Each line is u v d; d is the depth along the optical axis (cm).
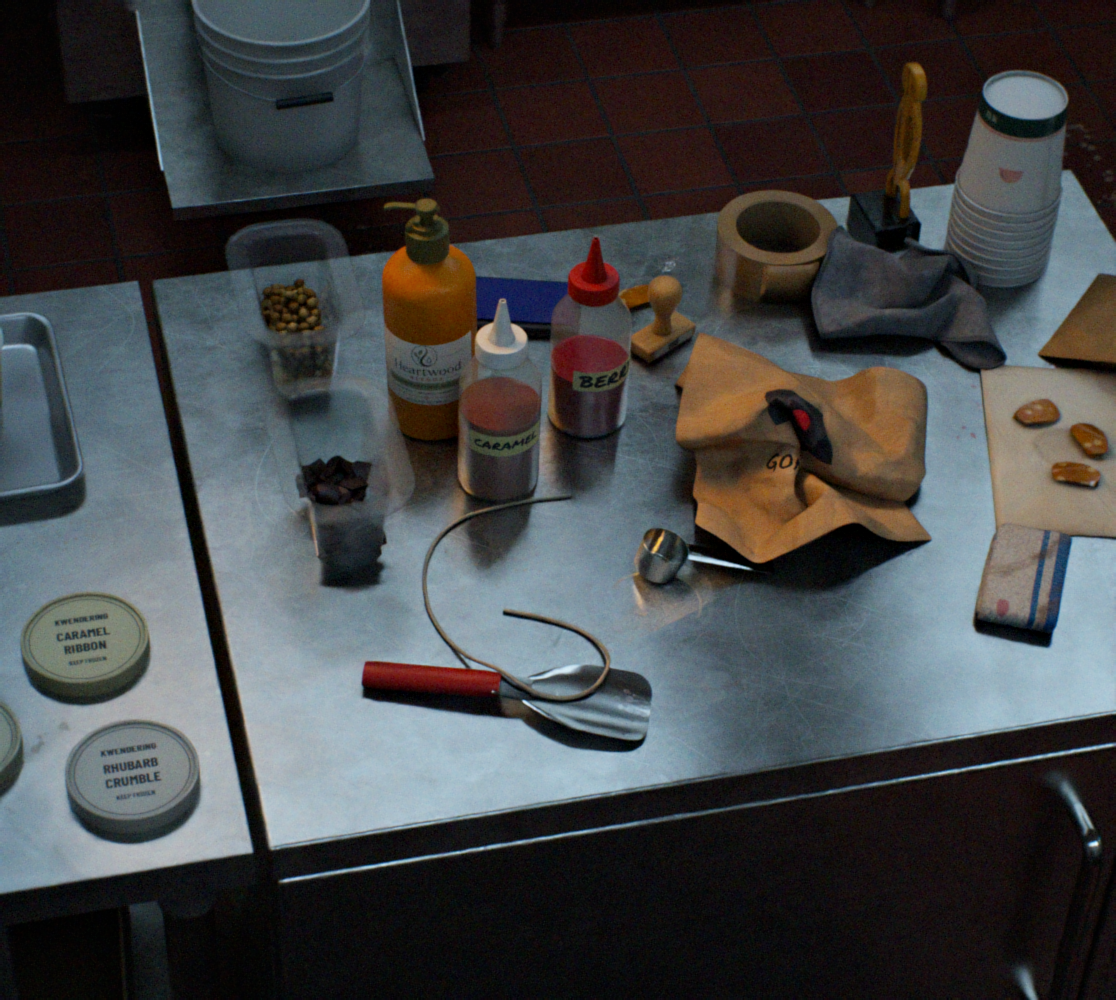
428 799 209.9
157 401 242.4
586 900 220.2
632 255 259.9
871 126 432.9
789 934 230.1
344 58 384.5
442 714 216.3
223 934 295.6
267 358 247.1
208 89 394.4
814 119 433.8
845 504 228.7
